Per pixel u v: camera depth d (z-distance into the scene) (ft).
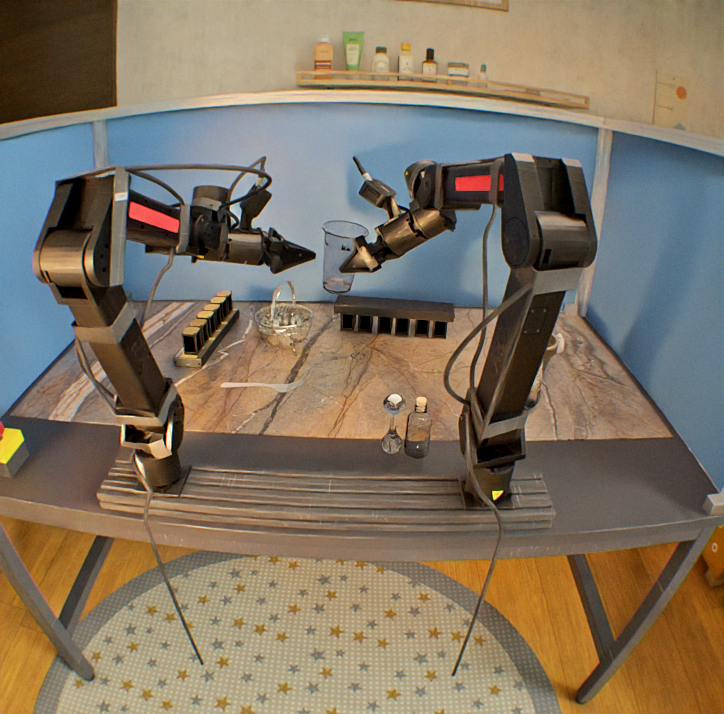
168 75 5.347
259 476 2.373
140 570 4.590
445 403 3.132
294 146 3.903
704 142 2.299
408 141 3.867
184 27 5.043
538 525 2.198
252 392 3.193
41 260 1.446
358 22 5.053
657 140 2.945
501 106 3.620
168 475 2.194
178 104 3.641
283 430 2.855
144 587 4.399
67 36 4.406
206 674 3.640
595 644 3.279
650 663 3.573
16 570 2.633
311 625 4.193
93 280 1.470
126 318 1.747
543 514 2.165
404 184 4.042
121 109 3.616
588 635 3.972
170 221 1.987
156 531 2.221
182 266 4.410
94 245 1.424
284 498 2.249
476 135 3.818
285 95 3.628
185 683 3.530
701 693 3.144
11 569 2.587
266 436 2.815
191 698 3.408
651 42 4.845
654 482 2.452
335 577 4.702
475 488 2.007
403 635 4.113
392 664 3.841
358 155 3.934
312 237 4.278
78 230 1.478
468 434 2.033
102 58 4.590
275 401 3.111
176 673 3.606
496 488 2.148
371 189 2.543
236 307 4.387
